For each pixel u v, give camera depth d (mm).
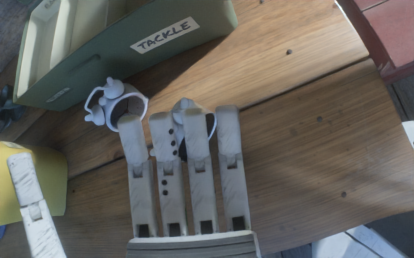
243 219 137
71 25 317
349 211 184
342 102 206
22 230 415
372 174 181
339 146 201
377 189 176
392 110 181
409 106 718
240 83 256
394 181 170
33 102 317
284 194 215
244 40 263
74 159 355
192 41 270
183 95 283
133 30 224
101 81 316
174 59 299
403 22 414
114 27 211
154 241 121
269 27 252
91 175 330
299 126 221
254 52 255
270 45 248
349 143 197
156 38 248
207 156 148
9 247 426
